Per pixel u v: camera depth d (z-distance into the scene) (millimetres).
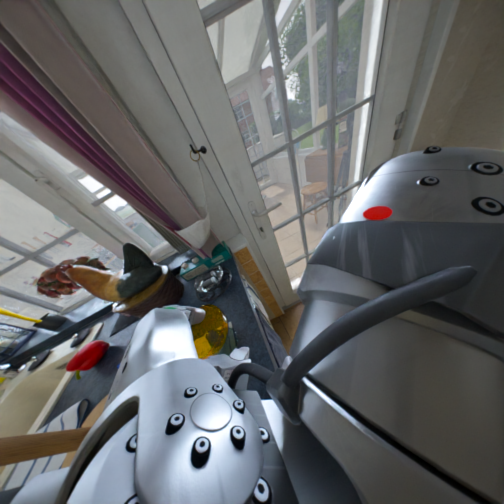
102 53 341
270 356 281
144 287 429
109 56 346
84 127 257
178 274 663
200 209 509
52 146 261
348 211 63
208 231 429
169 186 404
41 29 228
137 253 399
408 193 54
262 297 988
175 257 723
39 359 580
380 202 56
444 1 407
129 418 58
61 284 496
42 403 573
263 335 326
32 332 751
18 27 203
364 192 65
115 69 359
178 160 499
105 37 331
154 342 82
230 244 707
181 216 429
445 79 516
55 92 235
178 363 66
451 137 650
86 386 409
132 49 350
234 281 473
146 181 339
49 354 604
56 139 268
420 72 503
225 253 554
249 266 761
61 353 572
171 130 451
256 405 58
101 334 566
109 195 567
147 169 355
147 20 308
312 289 57
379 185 63
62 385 439
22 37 203
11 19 199
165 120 435
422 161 60
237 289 442
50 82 235
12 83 215
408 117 581
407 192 54
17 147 431
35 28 222
